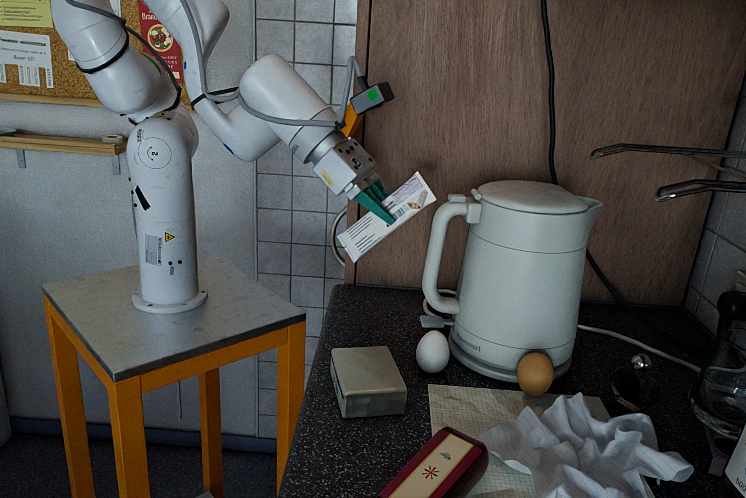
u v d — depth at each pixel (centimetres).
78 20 81.3
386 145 90.2
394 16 83.8
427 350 71.5
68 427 112.0
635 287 96.4
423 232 94.8
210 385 131.8
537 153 89.6
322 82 154.4
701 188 49.1
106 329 90.4
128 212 170.2
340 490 53.9
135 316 95.0
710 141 87.8
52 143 151.3
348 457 58.1
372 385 64.1
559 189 73.6
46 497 172.7
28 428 197.2
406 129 89.2
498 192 70.7
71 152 151.9
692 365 78.4
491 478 56.5
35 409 195.9
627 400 69.0
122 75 84.9
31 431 197.6
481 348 72.7
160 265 94.9
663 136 87.9
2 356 189.2
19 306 182.6
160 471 185.6
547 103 87.0
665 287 96.2
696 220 92.1
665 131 87.6
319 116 72.6
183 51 78.2
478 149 89.8
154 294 96.9
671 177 89.9
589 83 85.7
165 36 151.7
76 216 171.4
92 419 196.2
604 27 83.0
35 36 153.3
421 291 97.5
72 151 151.8
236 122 78.6
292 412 105.1
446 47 84.9
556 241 67.0
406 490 49.5
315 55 152.1
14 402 195.3
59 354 106.6
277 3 148.2
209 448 137.1
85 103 158.2
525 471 56.5
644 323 86.8
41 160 166.0
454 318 77.1
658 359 80.7
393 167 91.3
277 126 73.7
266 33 150.8
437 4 83.0
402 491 49.4
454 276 97.2
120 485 88.1
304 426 62.3
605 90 86.0
